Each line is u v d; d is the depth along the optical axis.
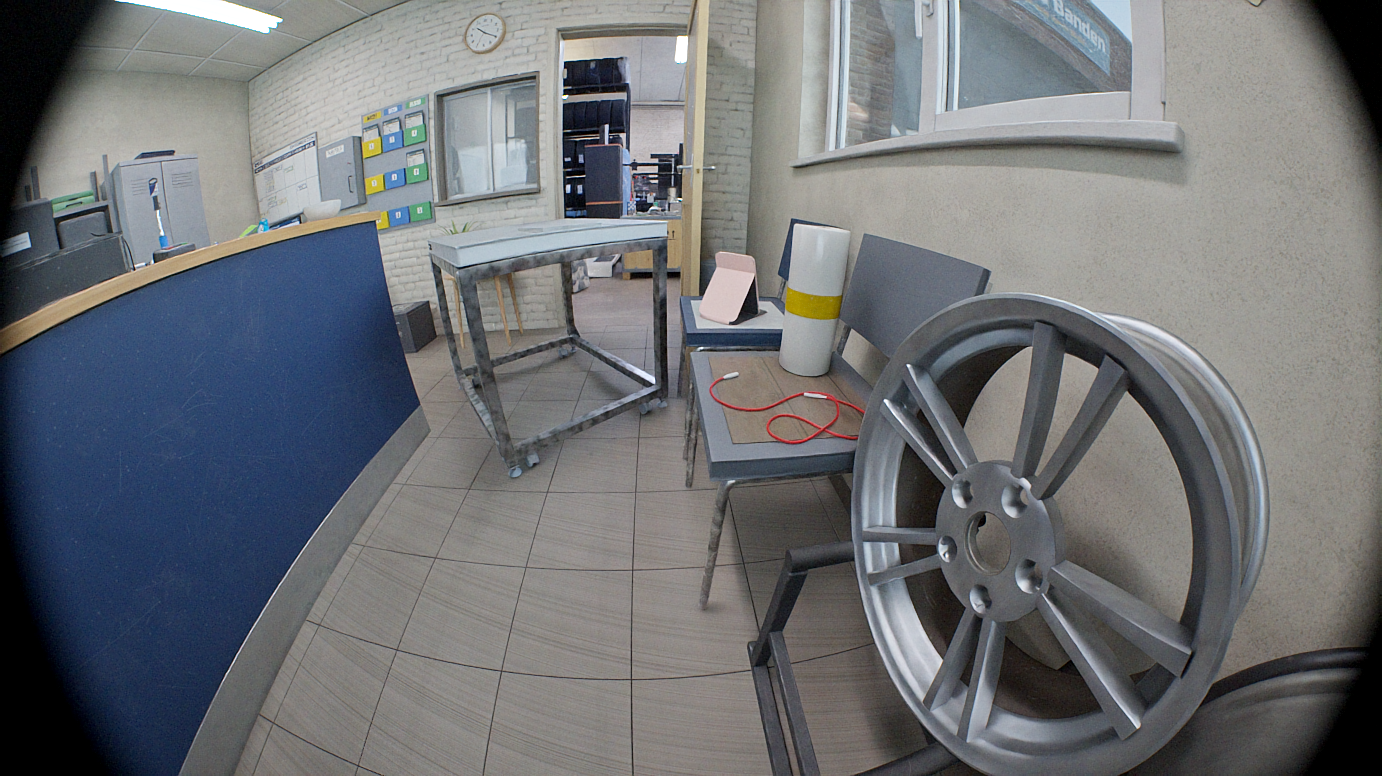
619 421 1.513
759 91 1.801
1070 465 0.180
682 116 8.888
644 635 0.724
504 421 1.060
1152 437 0.240
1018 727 0.164
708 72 1.825
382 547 0.799
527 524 0.989
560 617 0.739
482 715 0.488
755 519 1.068
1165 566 0.192
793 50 1.228
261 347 0.506
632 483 1.190
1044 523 0.196
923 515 0.443
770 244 1.866
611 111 4.991
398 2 1.142
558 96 1.813
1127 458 0.274
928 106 0.687
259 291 0.485
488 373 0.971
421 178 1.826
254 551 0.417
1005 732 0.171
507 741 0.453
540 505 1.064
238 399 0.435
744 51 1.768
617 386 1.779
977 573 0.258
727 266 1.184
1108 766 0.064
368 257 0.912
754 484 1.207
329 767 0.252
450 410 1.504
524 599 0.767
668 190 4.423
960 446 0.304
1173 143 0.147
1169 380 0.095
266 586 0.423
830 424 0.658
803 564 0.446
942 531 0.317
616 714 0.549
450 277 1.921
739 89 1.896
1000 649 0.218
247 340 0.460
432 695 0.491
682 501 1.129
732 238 2.380
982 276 0.485
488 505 1.033
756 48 1.748
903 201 0.749
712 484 1.204
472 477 1.136
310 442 0.674
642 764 0.460
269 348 0.533
